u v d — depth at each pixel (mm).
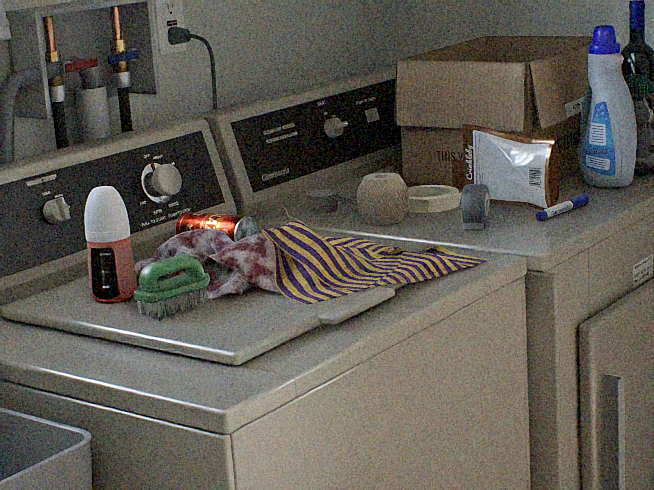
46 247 2008
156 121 2473
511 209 2292
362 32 2955
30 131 2239
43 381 1667
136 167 2174
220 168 2320
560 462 2092
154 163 2196
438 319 1829
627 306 2225
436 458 1870
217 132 2349
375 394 1732
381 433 1753
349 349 1670
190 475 1548
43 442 1653
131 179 2161
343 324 1757
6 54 2182
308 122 2518
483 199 2161
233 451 1516
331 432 1663
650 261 2353
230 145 2350
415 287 1894
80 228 2063
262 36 2687
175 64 2497
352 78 2677
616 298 2257
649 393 2334
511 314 2000
